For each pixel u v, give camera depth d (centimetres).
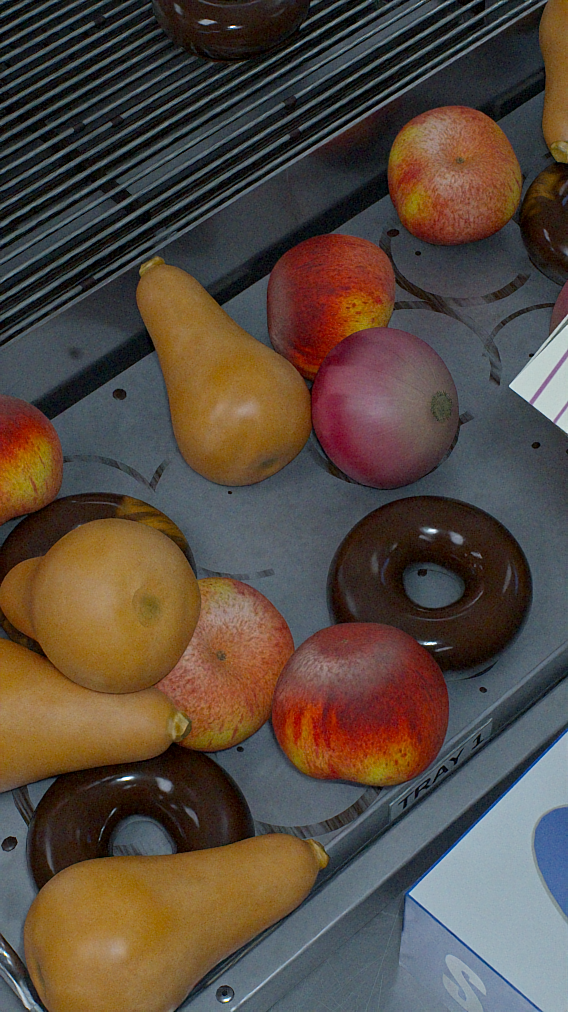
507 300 88.4
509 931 62.9
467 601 74.4
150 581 64.6
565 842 64.7
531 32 94.5
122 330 85.5
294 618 77.5
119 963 59.3
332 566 76.4
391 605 74.3
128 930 59.7
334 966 70.0
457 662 73.5
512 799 66.0
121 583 64.0
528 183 93.3
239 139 97.2
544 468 82.0
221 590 71.2
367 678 66.6
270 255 90.5
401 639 68.6
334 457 78.5
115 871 61.5
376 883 68.9
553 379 44.1
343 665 67.1
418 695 67.1
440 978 67.1
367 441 77.0
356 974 69.8
